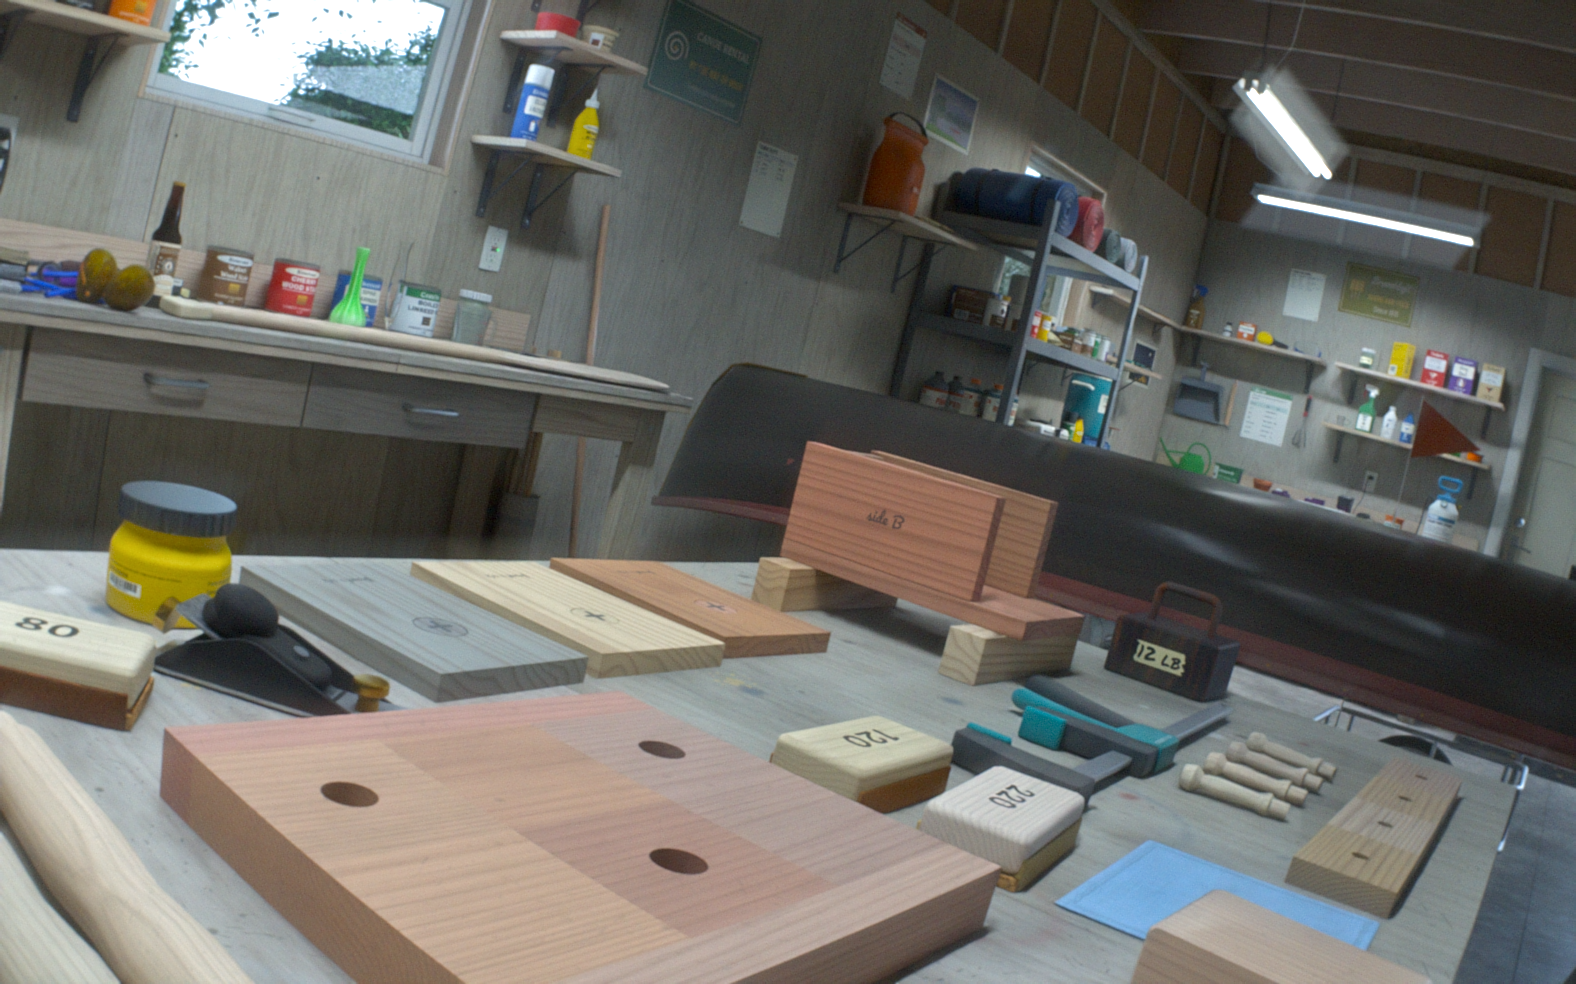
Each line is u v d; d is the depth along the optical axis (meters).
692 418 3.792
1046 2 5.196
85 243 2.284
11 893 0.328
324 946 0.425
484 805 0.526
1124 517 2.654
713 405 3.671
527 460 3.393
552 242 3.385
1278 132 4.952
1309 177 6.956
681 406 3.002
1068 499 2.746
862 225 4.511
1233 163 7.228
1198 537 2.548
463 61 3.022
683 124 3.661
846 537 1.258
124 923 0.345
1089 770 0.881
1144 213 6.501
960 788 0.717
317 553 3.013
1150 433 7.323
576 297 3.512
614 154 3.476
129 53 2.253
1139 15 6.057
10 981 0.296
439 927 0.410
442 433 2.506
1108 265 5.060
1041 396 6.016
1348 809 0.896
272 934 0.426
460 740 0.595
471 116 3.045
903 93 4.499
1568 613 2.158
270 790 0.475
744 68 3.798
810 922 0.493
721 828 0.572
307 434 2.905
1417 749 3.599
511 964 0.399
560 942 0.424
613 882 0.486
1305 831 0.883
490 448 3.342
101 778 0.498
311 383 2.219
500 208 3.207
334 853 0.440
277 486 2.869
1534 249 6.179
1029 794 0.733
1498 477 6.266
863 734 0.781
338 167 2.774
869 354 4.756
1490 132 5.993
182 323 1.917
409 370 2.341
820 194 4.271
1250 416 7.115
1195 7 5.755
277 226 2.685
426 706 0.727
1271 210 7.089
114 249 2.345
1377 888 0.722
